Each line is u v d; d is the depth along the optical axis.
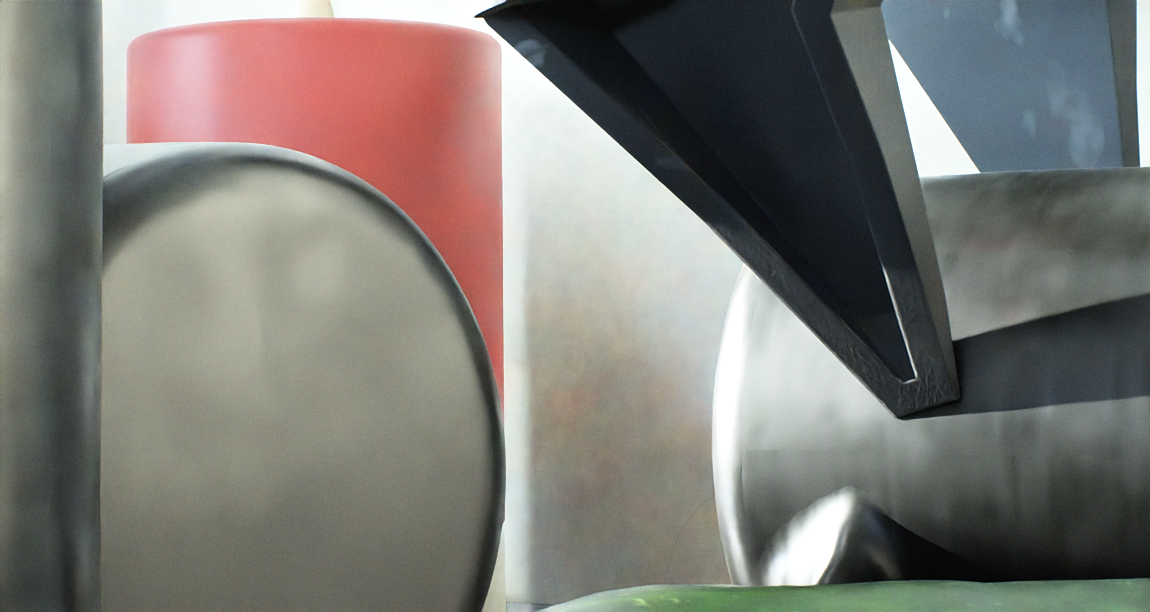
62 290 0.232
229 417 0.348
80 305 0.236
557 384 0.690
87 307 0.238
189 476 0.344
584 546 0.685
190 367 0.344
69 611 0.232
